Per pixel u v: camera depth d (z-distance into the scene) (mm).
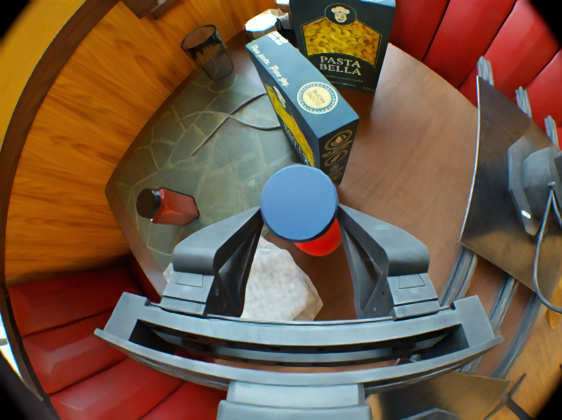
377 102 314
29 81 124
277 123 347
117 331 54
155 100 434
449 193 272
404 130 299
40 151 237
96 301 498
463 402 172
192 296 68
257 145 350
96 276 568
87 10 127
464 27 282
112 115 361
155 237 378
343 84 320
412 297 60
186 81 417
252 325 60
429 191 281
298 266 306
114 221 594
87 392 242
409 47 528
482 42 273
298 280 274
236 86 378
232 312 94
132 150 428
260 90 364
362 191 306
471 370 191
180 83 453
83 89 252
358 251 113
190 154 373
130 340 53
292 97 141
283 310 271
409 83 303
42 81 152
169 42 333
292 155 335
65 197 368
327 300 298
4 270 211
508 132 213
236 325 60
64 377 219
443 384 197
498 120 220
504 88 316
